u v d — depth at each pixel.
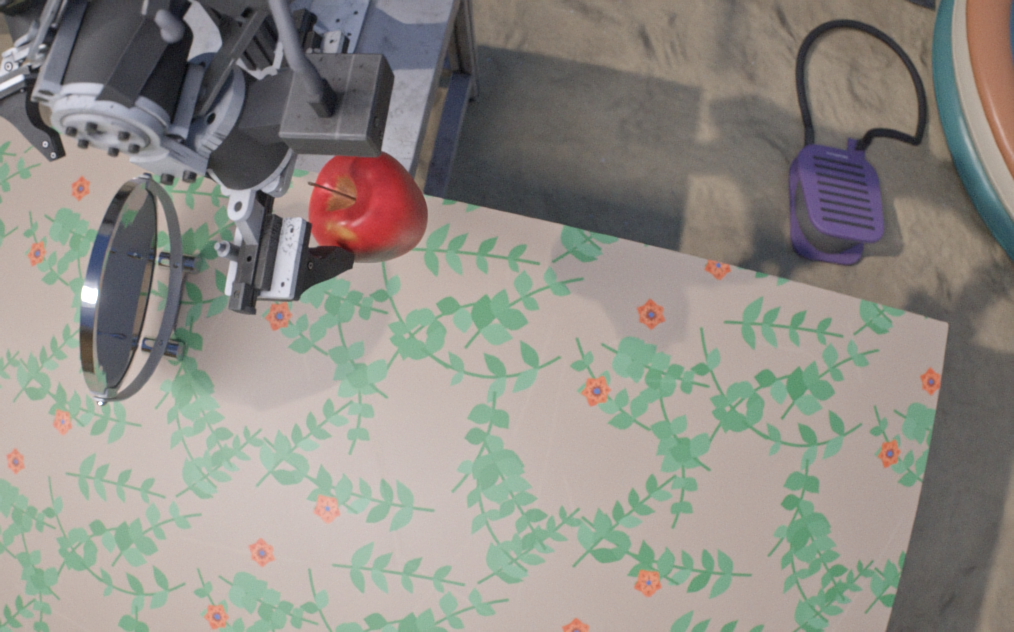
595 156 1.450
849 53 1.484
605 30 1.484
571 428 0.657
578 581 0.640
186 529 0.646
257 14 0.291
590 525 0.646
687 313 0.669
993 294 1.415
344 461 0.654
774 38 1.488
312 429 0.658
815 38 1.469
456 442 0.656
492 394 0.661
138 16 0.273
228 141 0.336
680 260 0.675
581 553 0.643
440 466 0.654
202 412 0.660
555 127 1.457
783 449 0.653
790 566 0.639
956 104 1.373
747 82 1.472
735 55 1.480
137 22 0.273
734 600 0.636
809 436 0.654
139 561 0.642
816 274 1.421
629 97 1.464
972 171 1.366
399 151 0.962
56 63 0.264
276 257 0.393
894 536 0.641
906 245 1.429
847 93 1.469
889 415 0.656
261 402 0.661
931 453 1.376
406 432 0.657
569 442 0.656
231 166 0.351
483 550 0.644
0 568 0.639
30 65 0.513
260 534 0.646
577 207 1.437
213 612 0.636
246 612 0.637
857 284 1.420
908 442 0.652
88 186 0.688
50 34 0.265
